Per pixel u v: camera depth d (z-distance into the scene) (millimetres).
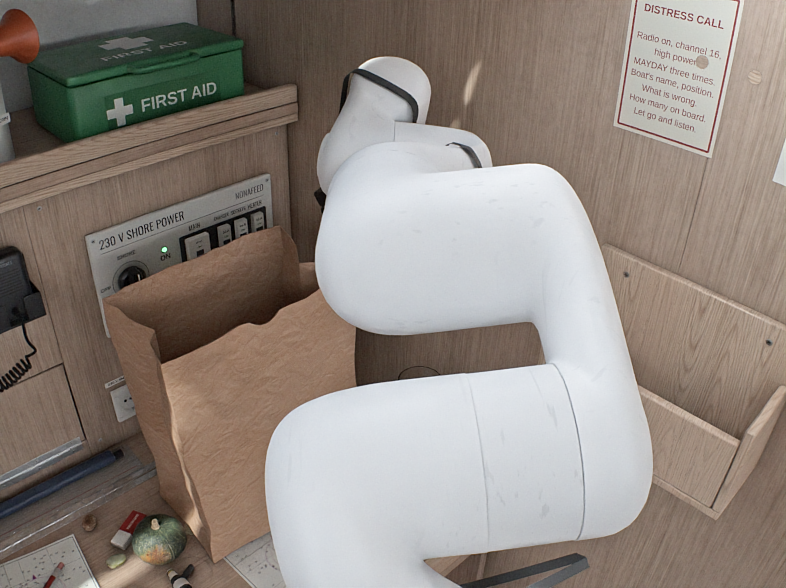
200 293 904
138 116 894
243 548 935
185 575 882
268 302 995
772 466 683
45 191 810
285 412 878
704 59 591
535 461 292
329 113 995
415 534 294
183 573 881
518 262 343
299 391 882
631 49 639
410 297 348
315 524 275
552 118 734
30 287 843
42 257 872
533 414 300
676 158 648
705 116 611
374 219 346
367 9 867
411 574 285
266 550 934
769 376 643
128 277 959
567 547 964
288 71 1028
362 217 349
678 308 694
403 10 825
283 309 794
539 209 343
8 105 988
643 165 677
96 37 1044
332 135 598
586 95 694
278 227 948
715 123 607
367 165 416
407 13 822
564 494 292
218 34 980
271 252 959
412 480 291
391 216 346
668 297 698
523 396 308
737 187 614
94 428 1041
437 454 293
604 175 714
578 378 312
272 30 1020
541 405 303
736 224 627
